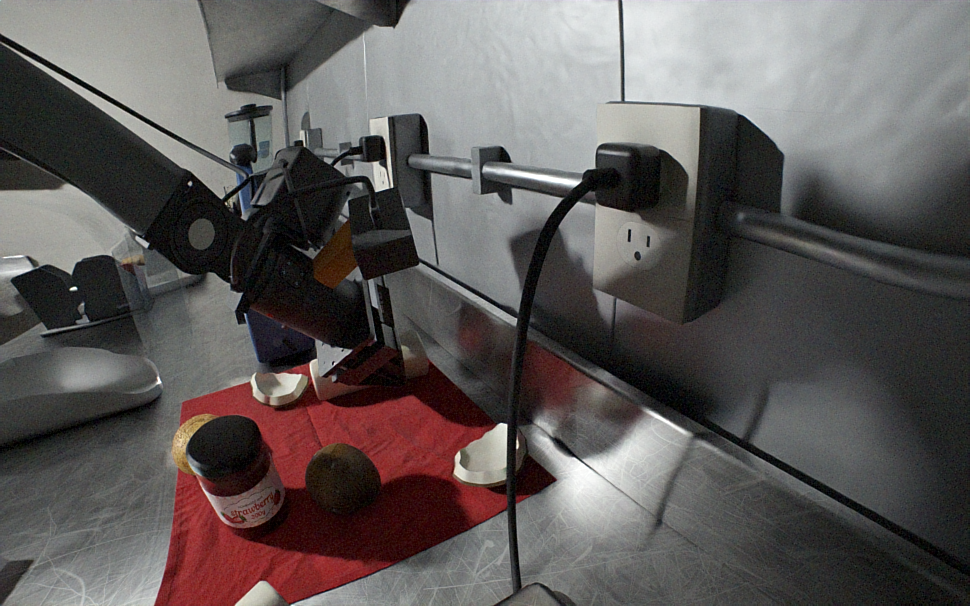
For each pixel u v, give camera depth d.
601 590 0.240
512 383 0.226
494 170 0.379
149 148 0.204
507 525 0.299
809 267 0.197
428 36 0.460
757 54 0.186
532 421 0.412
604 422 0.320
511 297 0.452
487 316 0.430
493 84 0.386
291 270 0.319
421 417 0.420
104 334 0.587
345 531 0.288
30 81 0.162
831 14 0.151
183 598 0.217
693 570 0.243
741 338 0.245
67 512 0.277
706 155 0.197
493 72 0.381
